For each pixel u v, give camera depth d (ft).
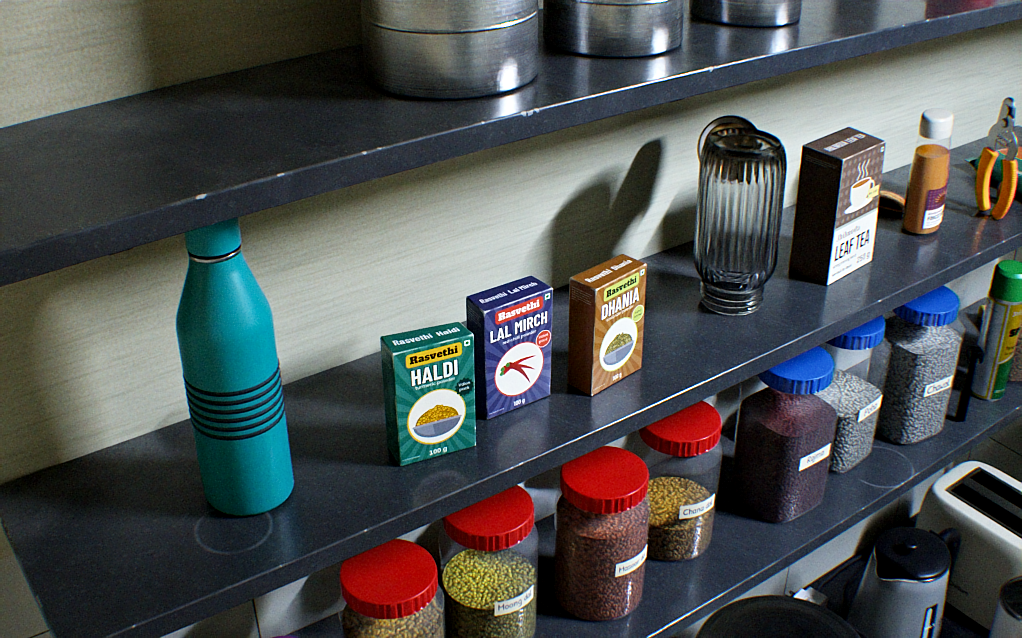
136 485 3.123
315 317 3.559
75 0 2.730
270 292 3.425
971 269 4.335
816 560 6.155
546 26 3.196
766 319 3.892
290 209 3.352
